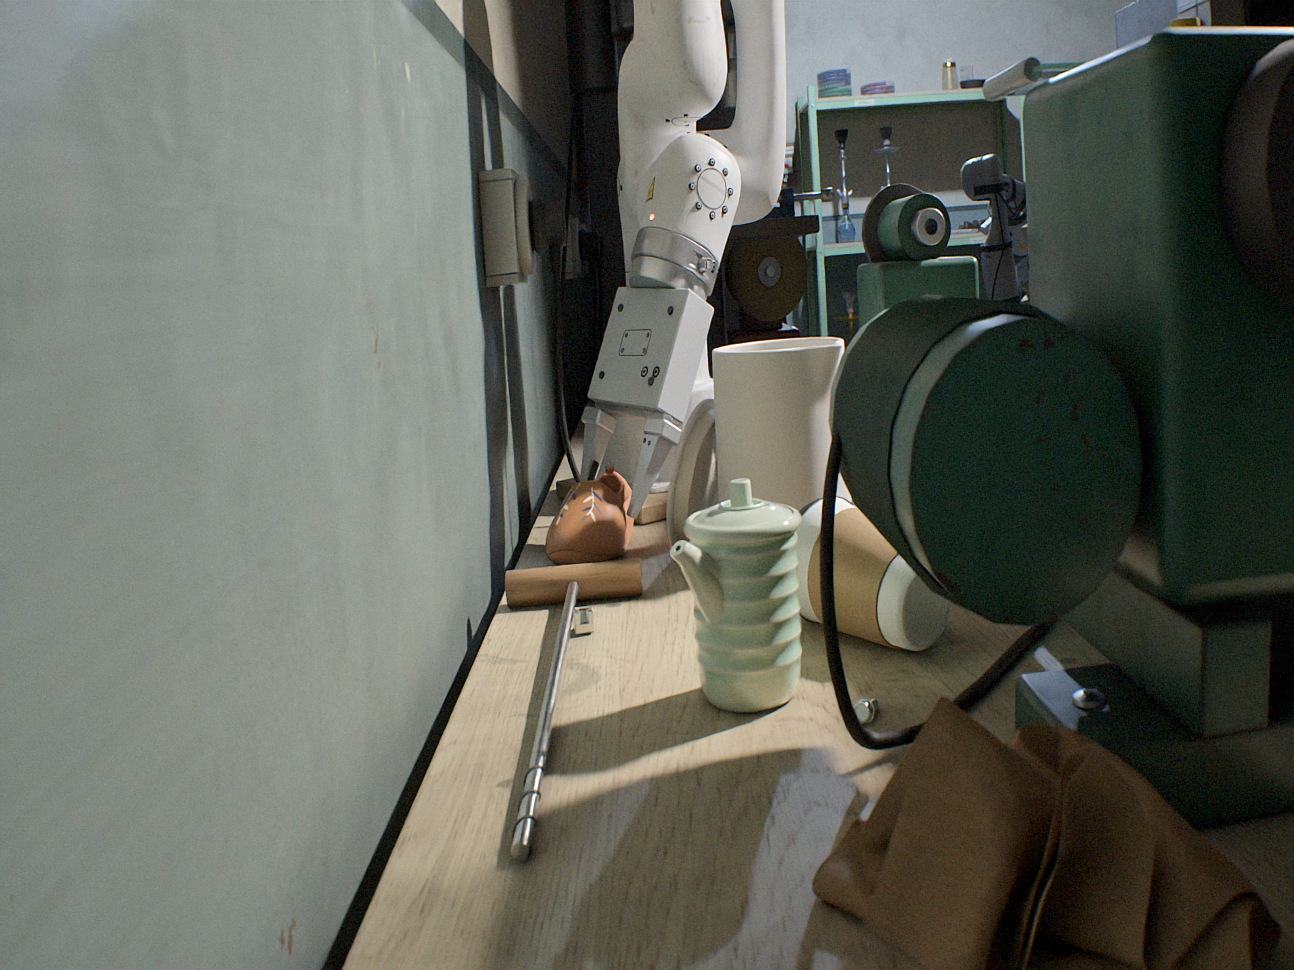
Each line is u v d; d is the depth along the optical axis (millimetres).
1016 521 377
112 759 262
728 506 574
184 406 322
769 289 2007
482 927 392
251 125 392
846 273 6103
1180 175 352
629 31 1484
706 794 479
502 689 631
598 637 706
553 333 1640
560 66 2148
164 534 303
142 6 299
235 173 374
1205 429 362
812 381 798
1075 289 440
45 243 243
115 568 272
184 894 296
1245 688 374
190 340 329
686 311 909
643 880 415
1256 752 387
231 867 332
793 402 797
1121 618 446
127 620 277
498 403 1011
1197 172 351
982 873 317
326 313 479
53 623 239
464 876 429
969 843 324
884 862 340
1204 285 356
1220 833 389
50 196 246
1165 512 371
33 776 225
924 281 900
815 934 368
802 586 658
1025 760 333
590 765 520
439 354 739
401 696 574
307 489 439
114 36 281
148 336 299
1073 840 310
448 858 444
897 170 6030
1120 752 387
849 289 6114
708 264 924
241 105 382
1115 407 371
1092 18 5908
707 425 858
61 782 236
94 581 260
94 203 269
